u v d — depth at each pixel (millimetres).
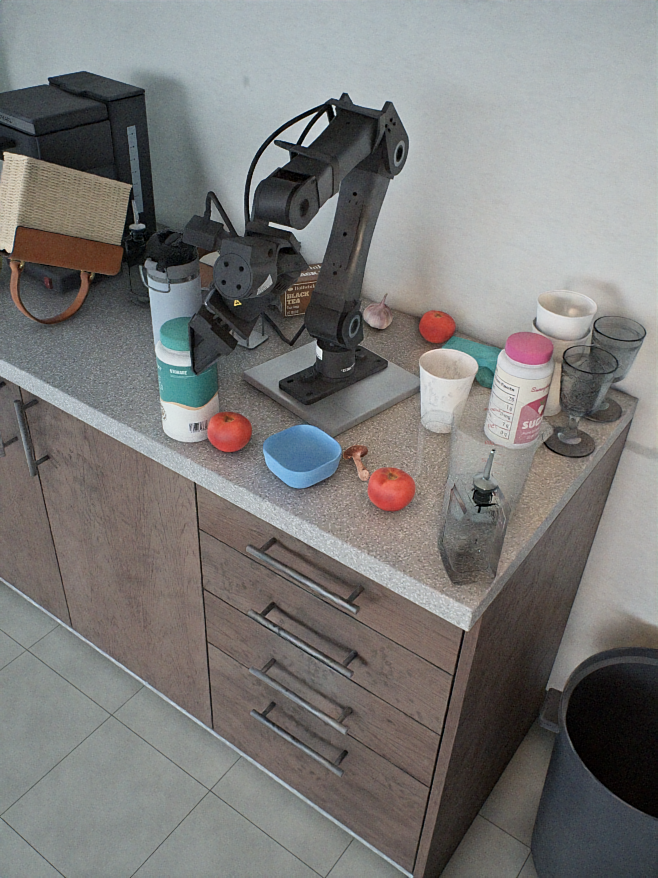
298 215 1051
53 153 1462
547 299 1291
